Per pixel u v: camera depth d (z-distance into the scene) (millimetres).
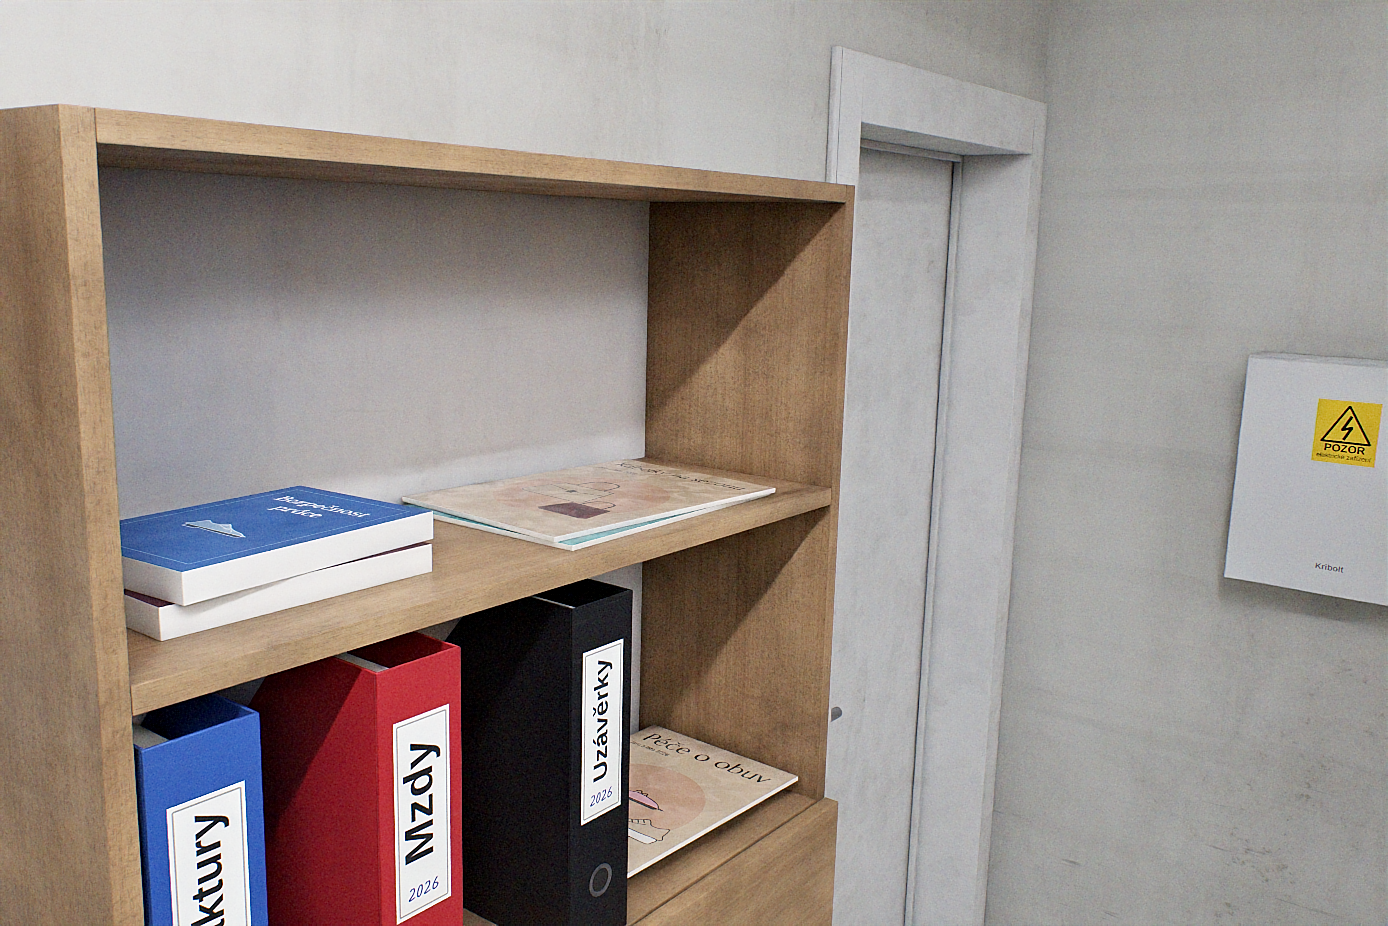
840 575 2133
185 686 694
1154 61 2099
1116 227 2175
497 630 1015
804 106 1597
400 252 1089
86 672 658
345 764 842
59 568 662
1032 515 2343
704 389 1343
